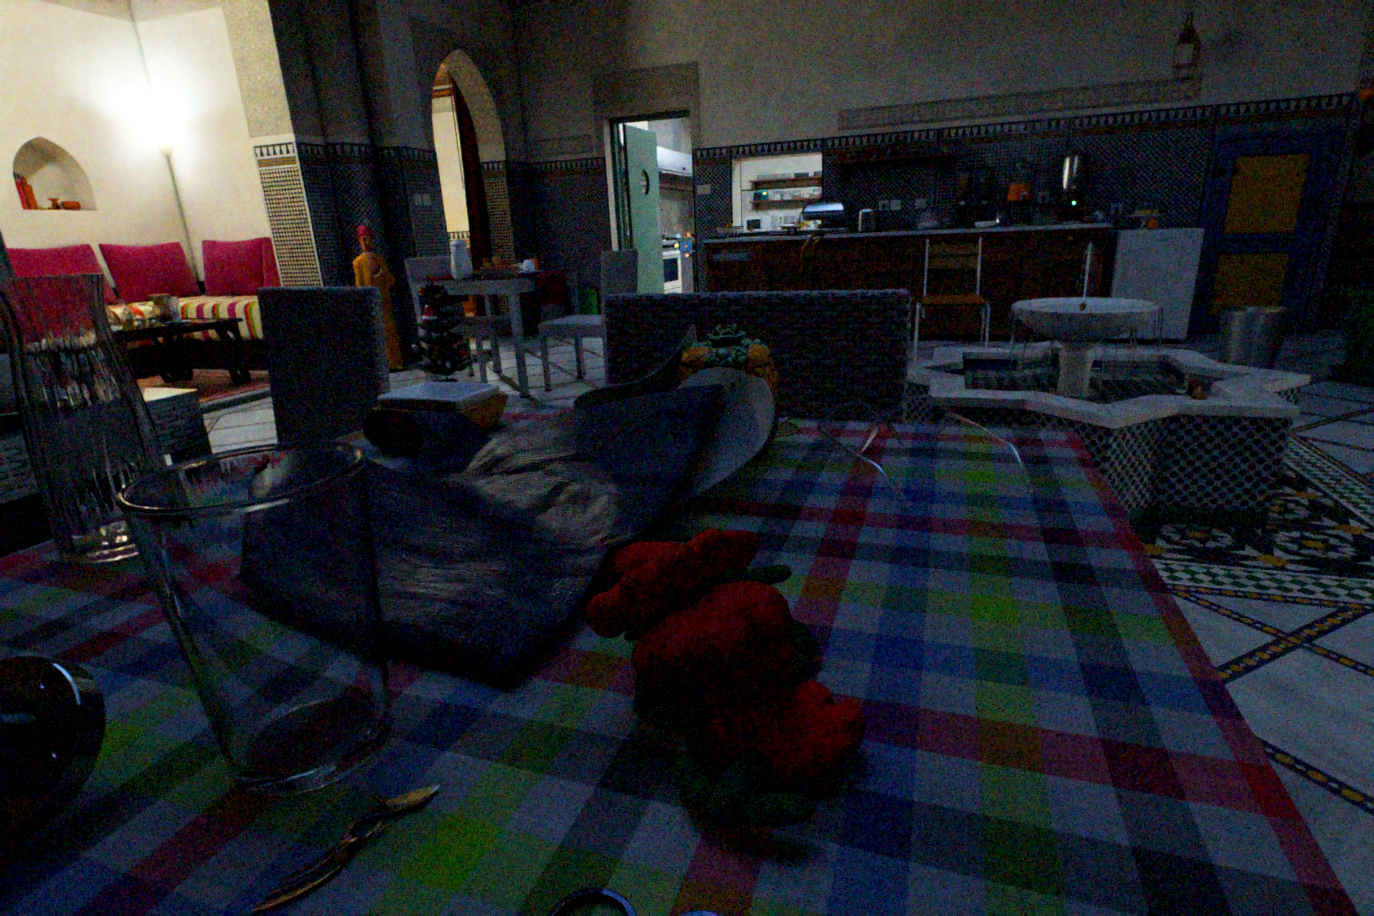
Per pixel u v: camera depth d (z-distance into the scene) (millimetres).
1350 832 1148
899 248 5873
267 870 257
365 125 5501
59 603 464
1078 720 315
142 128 6228
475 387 858
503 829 271
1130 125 5531
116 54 6000
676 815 273
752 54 6272
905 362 1000
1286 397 2491
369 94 5523
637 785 289
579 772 298
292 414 1871
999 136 5841
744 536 384
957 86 5835
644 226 7736
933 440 726
